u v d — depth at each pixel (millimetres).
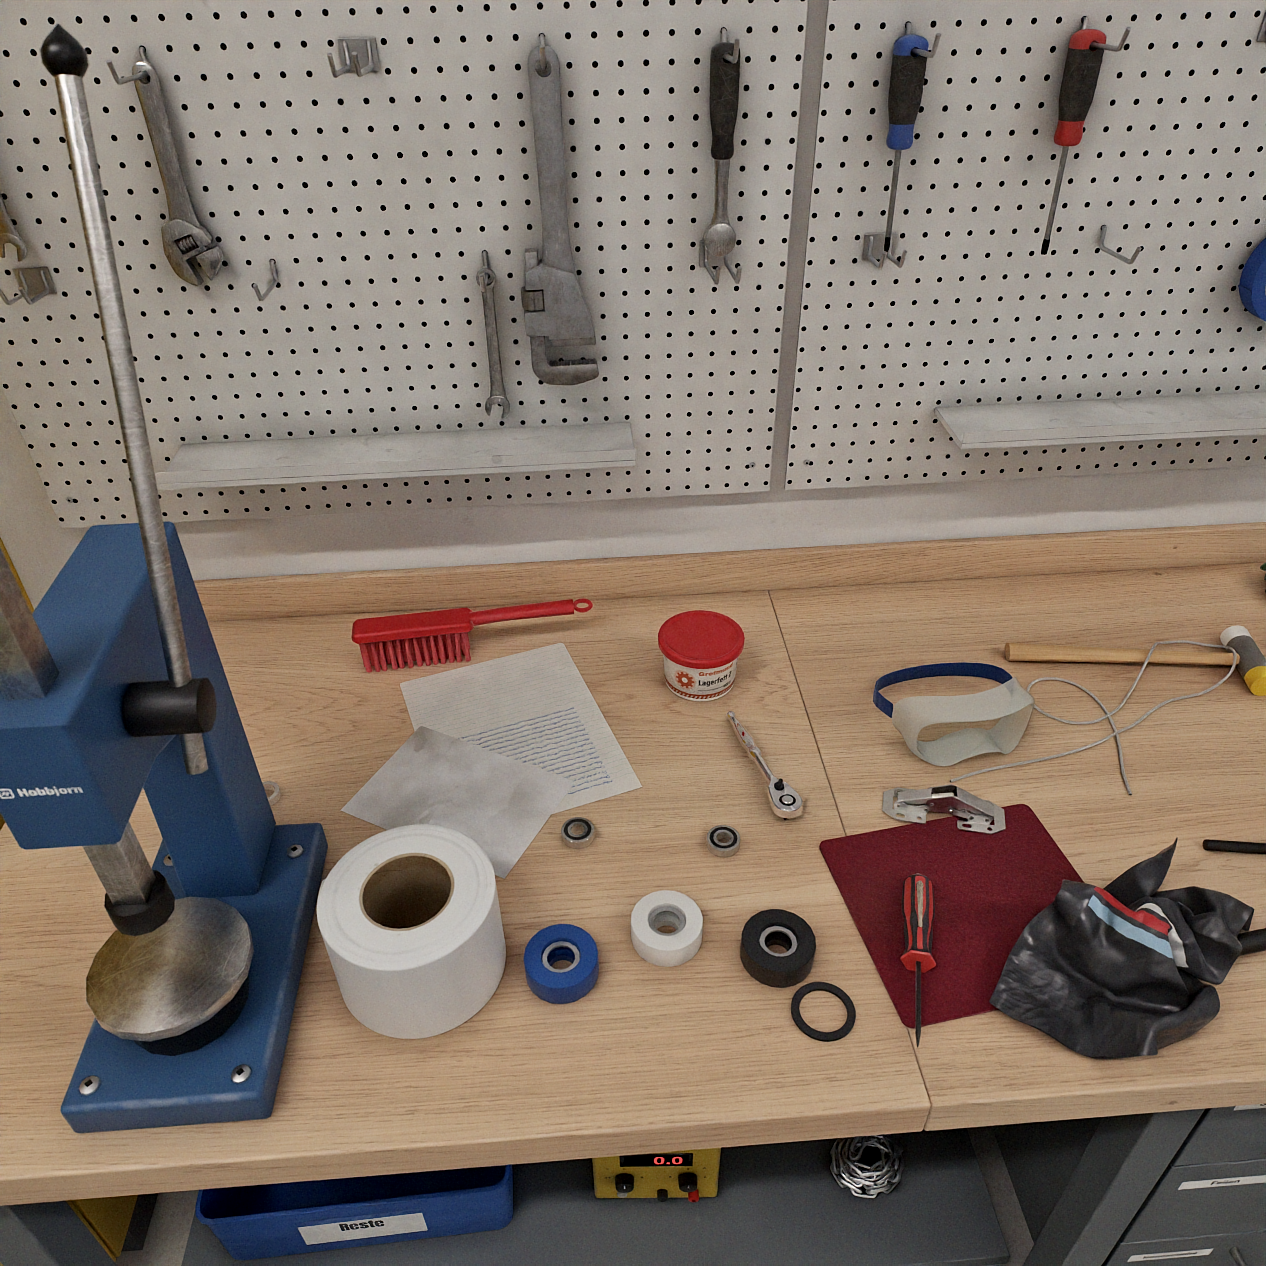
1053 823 1058
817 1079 842
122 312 630
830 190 1081
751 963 909
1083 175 1090
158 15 943
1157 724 1174
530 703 1223
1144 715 1181
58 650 677
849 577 1398
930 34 997
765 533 1367
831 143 1052
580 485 1278
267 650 1316
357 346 1148
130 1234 1536
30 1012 905
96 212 608
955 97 1034
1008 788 1098
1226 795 1084
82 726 639
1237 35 1017
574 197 1067
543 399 1203
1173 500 1381
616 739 1171
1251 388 1261
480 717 1205
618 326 1155
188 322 1118
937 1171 1427
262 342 1138
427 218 1069
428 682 1258
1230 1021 876
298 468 1128
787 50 997
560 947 935
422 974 824
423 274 1104
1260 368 1245
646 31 979
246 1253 1335
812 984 909
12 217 1040
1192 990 895
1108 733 1163
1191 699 1207
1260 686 1200
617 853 1037
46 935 970
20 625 615
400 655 1269
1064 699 1211
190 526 1299
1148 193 1106
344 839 1059
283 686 1258
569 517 1331
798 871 1014
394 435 1212
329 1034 883
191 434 1199
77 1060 868
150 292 1096
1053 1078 839
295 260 1086
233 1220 1262
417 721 1201
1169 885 992
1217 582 1397
